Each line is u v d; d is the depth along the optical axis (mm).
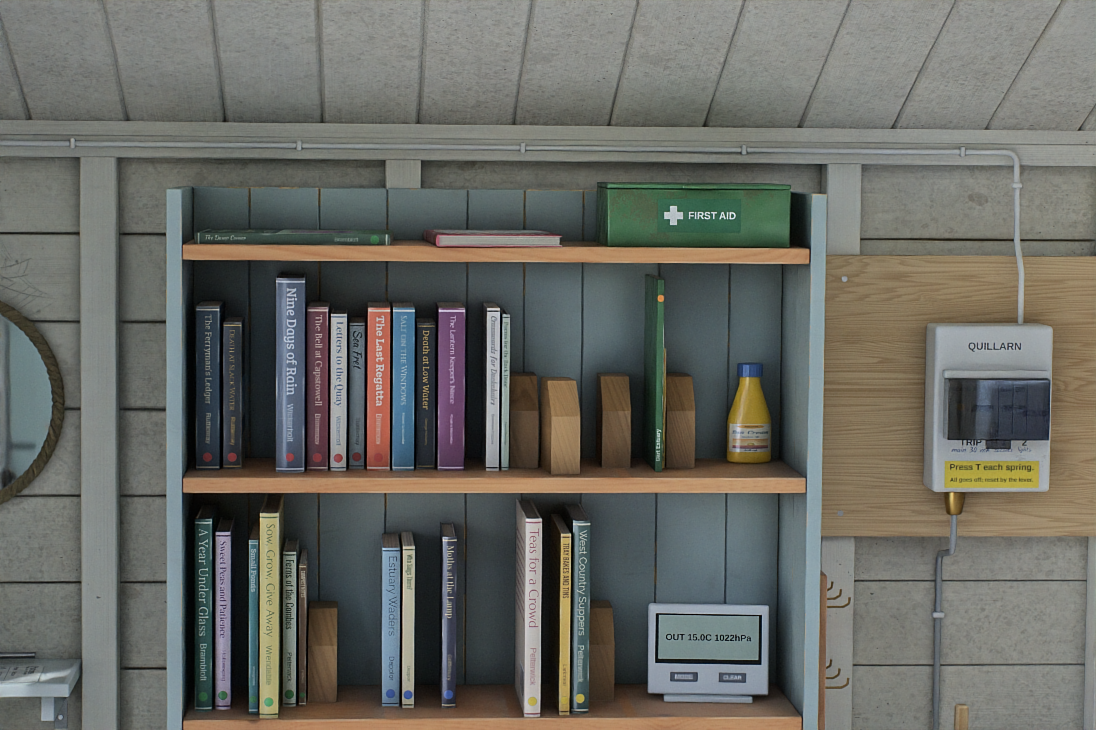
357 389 3271
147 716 3456
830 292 3414
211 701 3247
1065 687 3537
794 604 3314
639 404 3413
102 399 3375
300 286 3218
